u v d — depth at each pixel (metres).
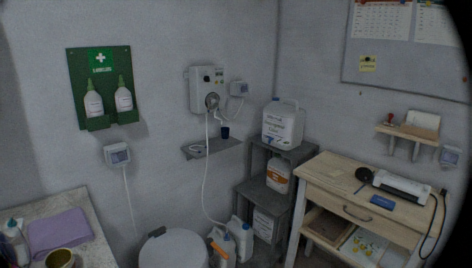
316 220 1.363
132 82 0.998
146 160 1.151
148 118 1.100
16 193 0.791
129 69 0.974
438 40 0.864
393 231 0.883
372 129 1.211
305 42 1.419
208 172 1.467
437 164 0.975
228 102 1.424
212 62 1.265
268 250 1.605
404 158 1.102
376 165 1.229
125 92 0.922
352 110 1.280
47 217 0.789
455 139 0.891
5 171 0.750
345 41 1.213
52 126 0.835
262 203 1.465
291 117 1.332
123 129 1.033
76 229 0.752
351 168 1.222
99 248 0.713
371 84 1.157
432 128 0.915
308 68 1.444
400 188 0.937
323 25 1.301
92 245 0.722
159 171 1.219
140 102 1.054
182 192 1.365
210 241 1.066
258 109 1.637
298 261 1.628
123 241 1.176
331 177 1.141
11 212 0.773
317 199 1.173
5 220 0.759
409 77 1.007
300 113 1.378
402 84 1.039
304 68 1.466
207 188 1.499
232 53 1.343
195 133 1.314
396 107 1.091
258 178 1.752
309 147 1.452
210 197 1.541
